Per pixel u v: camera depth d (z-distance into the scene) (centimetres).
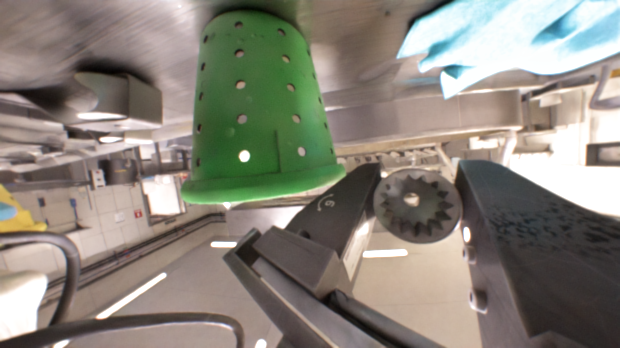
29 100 13.7
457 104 81.6
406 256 293.5
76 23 8.7
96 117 13.5
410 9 11.2
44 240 7.1
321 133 12.5
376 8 11.1
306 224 6.4
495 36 11.6
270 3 10.1
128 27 9.8
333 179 11.4
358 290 231.1
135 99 14.5
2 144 27.7
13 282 51.2
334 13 11.4
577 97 182.1
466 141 282.8
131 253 278.4
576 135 194.9
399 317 177.6
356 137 93.5
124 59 12.6
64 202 201.8
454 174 181.5
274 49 10.5
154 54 12.9
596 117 179.0
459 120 82.3
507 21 9.9
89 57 11.5
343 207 6.6
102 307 220.2
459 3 9.6
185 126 32.5
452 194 5.7
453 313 166.7
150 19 9.6
